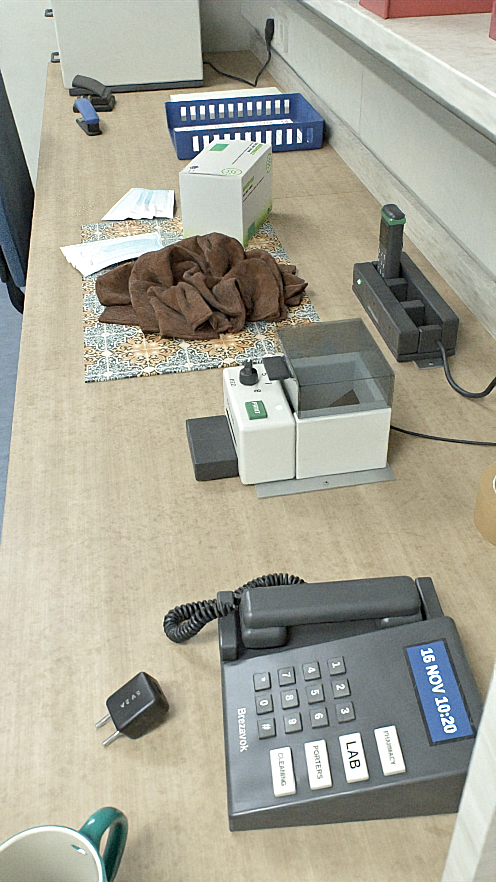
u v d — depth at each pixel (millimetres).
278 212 1586
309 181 1723
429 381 1091
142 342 1185
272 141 1863
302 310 1253
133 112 2181
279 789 593
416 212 1419
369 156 1659
